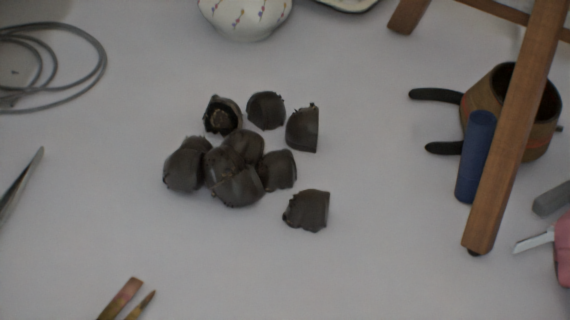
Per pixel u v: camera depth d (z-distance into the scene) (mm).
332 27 1091
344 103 996
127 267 823
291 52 1053
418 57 1062
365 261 846
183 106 976
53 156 912
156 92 989
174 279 817
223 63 1031
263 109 946
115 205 871
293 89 1008
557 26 785
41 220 854
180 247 842
